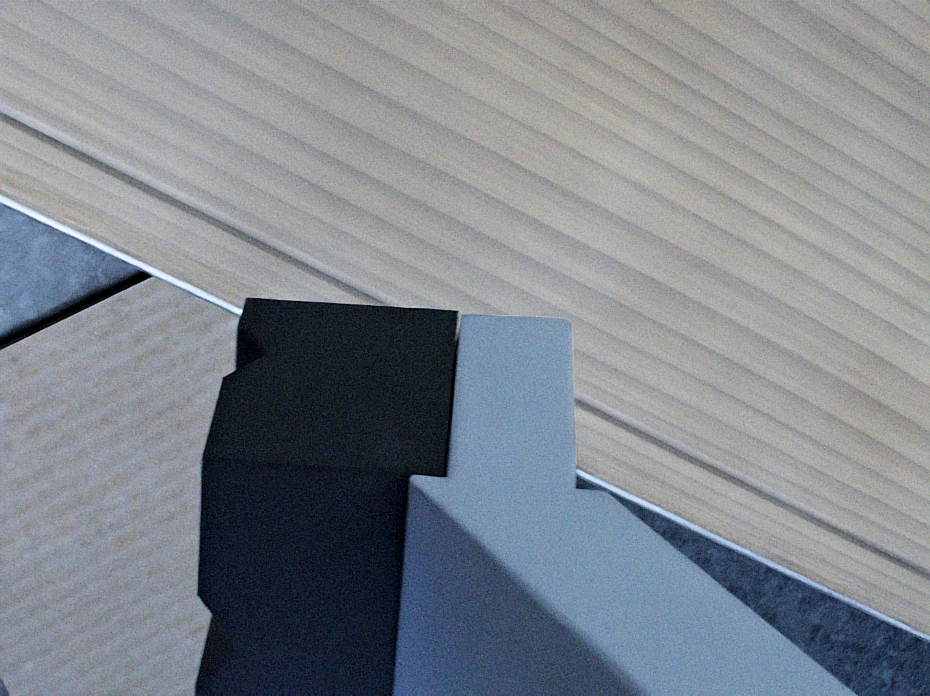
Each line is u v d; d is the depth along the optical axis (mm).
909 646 1619
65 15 291
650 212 343
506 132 327
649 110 338
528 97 327
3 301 1225
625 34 332
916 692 1636
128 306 1247
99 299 1241
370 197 320
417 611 84
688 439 359
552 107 330
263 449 84
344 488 84
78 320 1235
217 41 302
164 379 1271
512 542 79
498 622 78
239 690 89
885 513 383
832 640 1582
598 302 343
